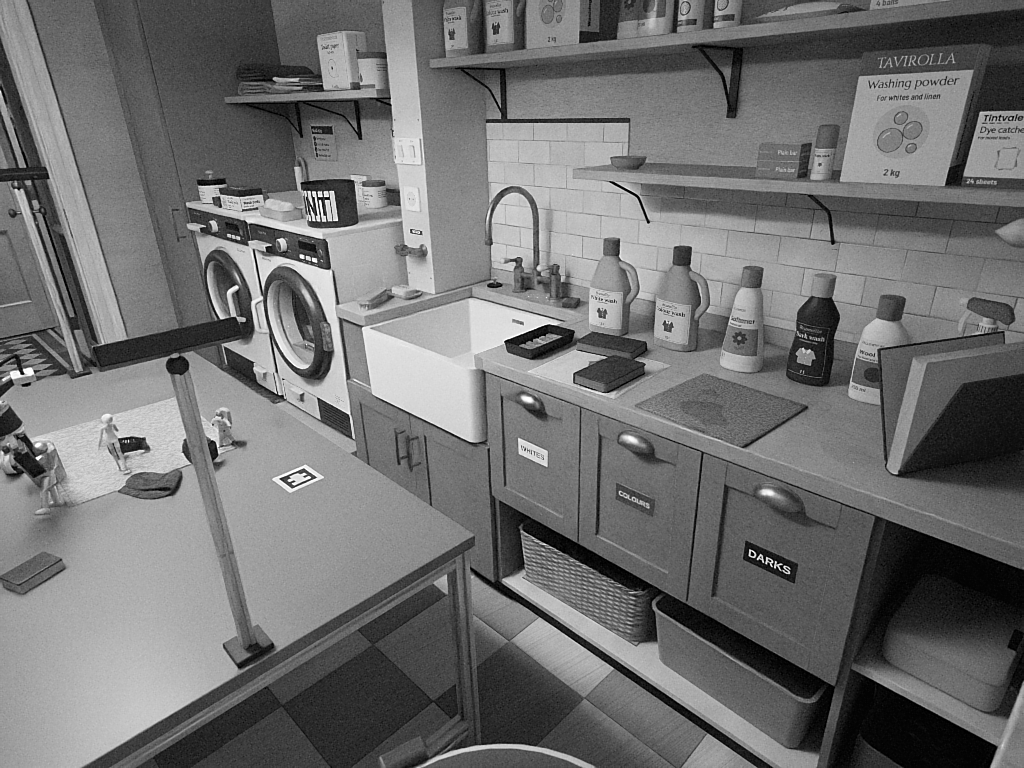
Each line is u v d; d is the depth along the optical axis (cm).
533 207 219.3
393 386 212.6
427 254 233.8
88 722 93.4
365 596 115.3
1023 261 136.9
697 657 163.9
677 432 137.3
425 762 58.4
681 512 144.0
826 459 122.8
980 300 127.4
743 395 149.1
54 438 174.5
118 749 90.0
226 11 297.1
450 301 241.6
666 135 185.9
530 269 240.0
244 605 101.0
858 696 146.5
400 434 223.6
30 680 100.7
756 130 167.7
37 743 90.7
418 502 142.2
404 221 237.5
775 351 175.7
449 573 134.2
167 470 157.3
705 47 151.9
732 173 157.2
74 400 198.4
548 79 209.2
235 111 310.8
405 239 240.5
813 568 125.7
